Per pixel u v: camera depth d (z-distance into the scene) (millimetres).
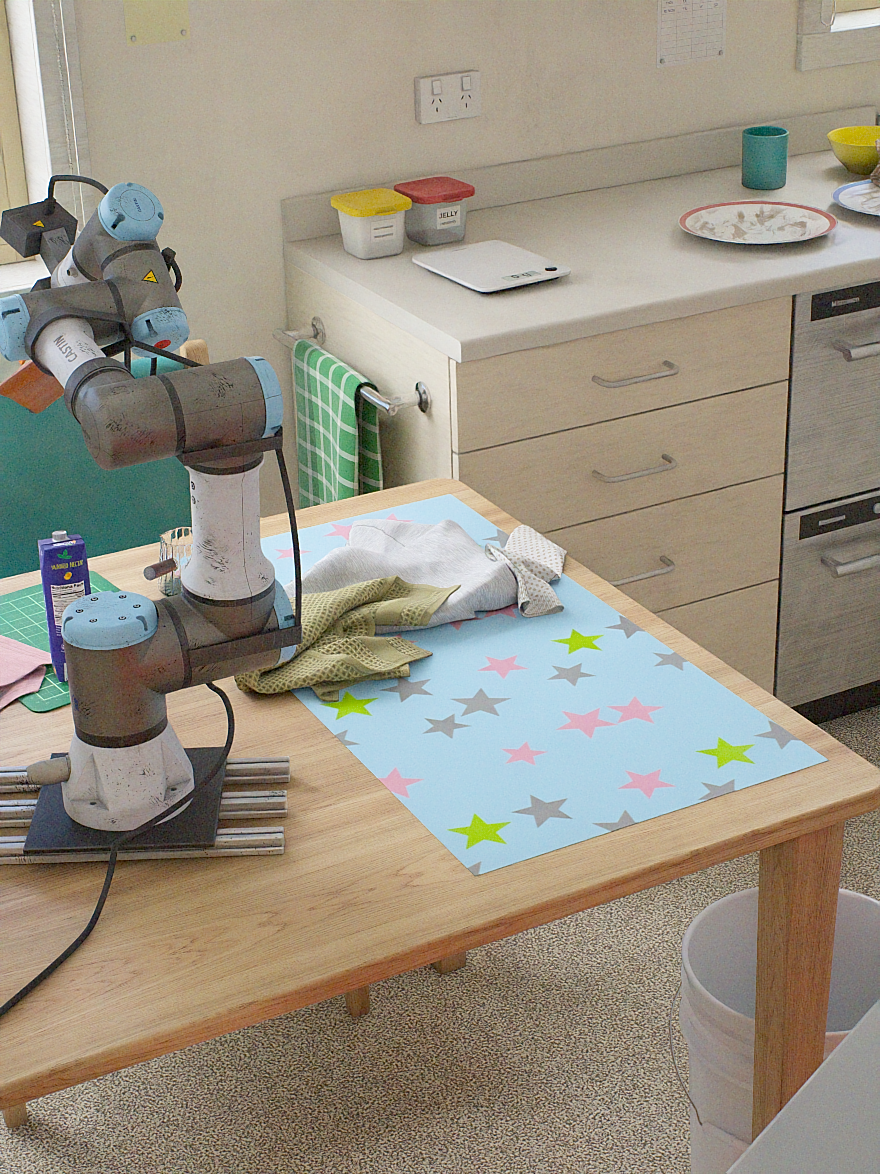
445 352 2880
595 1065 2786
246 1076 2788
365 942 1782
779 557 3304
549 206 3469
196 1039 1695
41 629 2358
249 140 3237
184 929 1808
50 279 2074
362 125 3322
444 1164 2616
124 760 1896
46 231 2080
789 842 2021
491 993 2940
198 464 1823
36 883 1882
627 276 3086
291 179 3298
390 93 3324
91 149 3118
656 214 3401
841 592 3420
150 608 1878
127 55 3089
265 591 1902
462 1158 2625
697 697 2165
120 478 2903
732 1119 2378
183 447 1790
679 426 3100
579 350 2957
